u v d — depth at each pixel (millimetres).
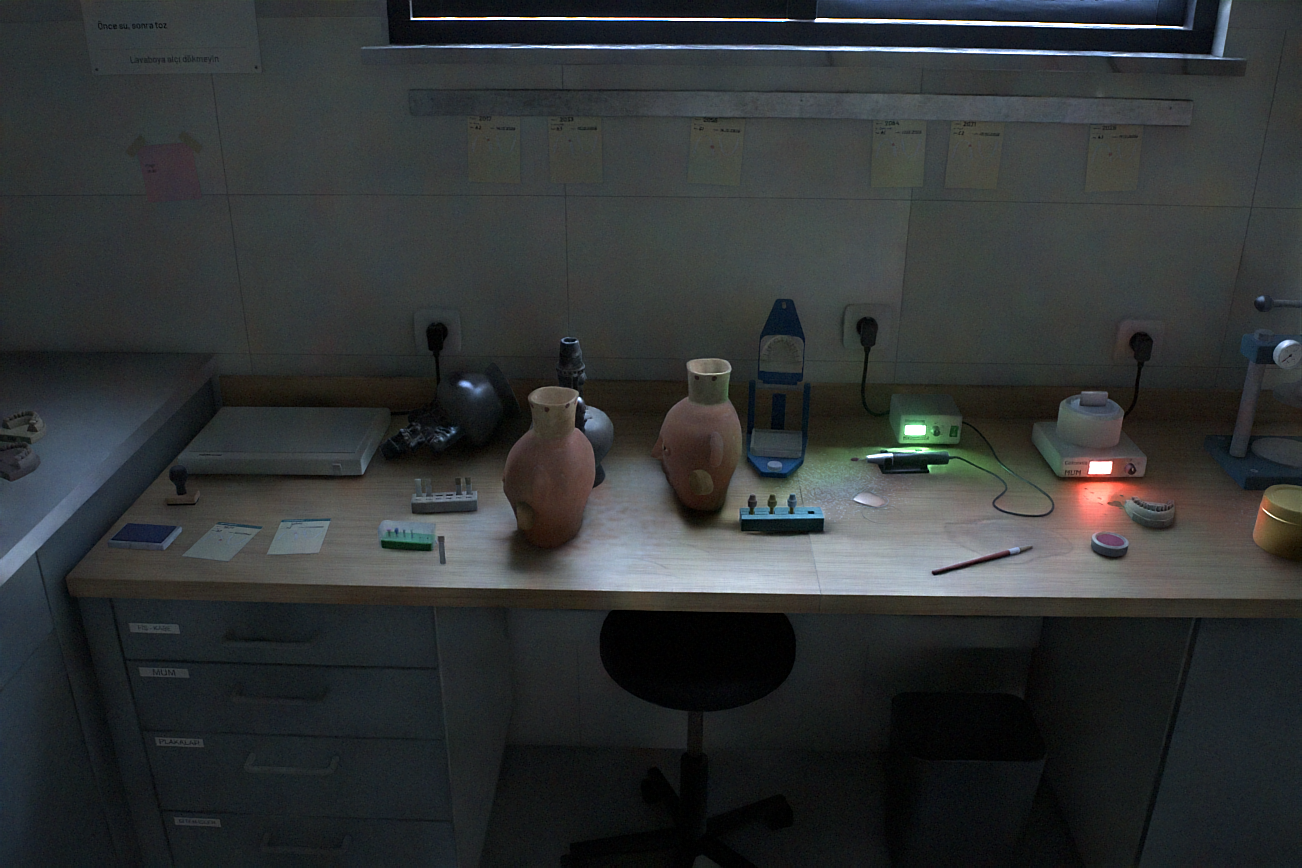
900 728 2194
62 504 1584
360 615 1614
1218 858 1761
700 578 1596
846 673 2379
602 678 2401
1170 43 1894
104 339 2119
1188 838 1745
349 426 1973
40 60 1912
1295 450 1906
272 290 2071
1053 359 2084
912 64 1851
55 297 2087
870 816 2281
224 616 1622
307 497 1812
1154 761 1720
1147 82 1879
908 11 1919
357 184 1987
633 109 1909
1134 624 1812
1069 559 1644
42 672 1562
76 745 1654
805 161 1951
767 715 2429
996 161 1935
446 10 1911
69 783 1633
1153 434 2047
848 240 2005
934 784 2012
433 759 1717
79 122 1954
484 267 2043
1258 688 1626
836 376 2110
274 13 1873
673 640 1874
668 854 2187
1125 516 1763
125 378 2008
